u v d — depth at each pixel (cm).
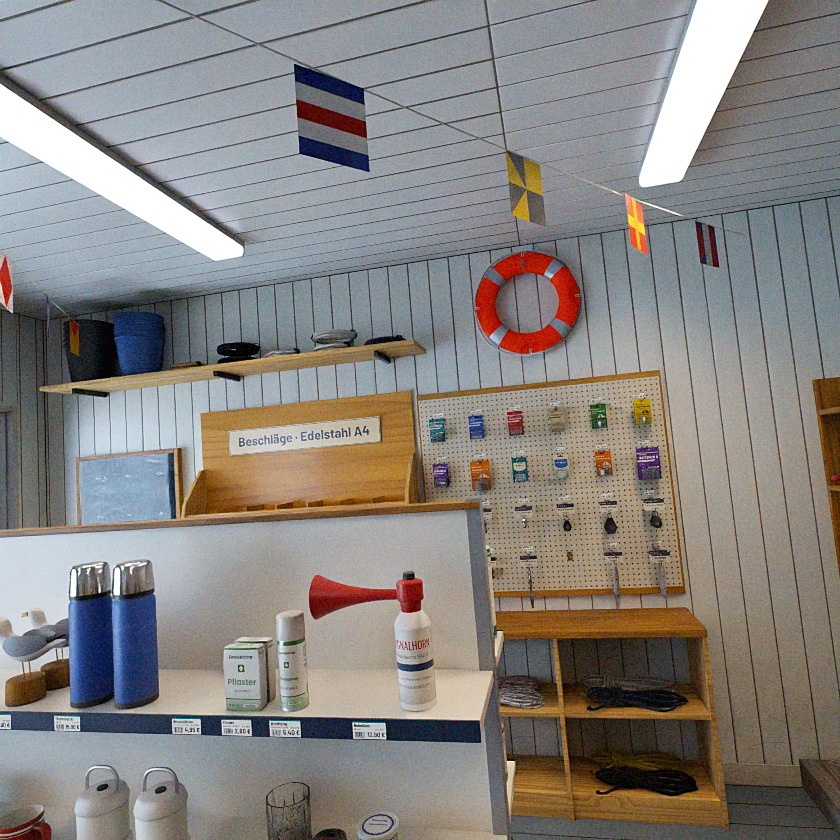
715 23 137.8
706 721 237.7
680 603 264.6
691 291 272.9
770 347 263.6
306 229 252.9
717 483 264.6
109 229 237.7
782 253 265.2
